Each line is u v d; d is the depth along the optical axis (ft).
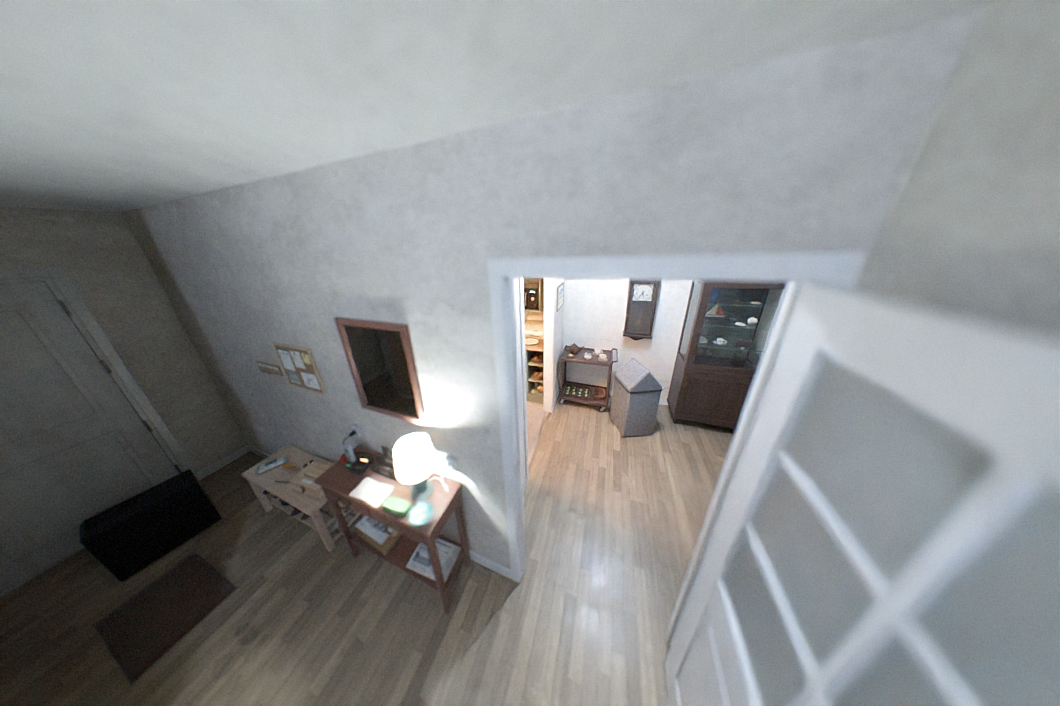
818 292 1.832
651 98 2.038
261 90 1.850
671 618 4.478
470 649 4.499
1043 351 0.846
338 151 3.061
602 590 5.179
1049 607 0.815
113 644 4.714
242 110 2.097
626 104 2.107
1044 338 0.892
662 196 2.228
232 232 4.894
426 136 2.748
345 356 4.913
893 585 1.206
